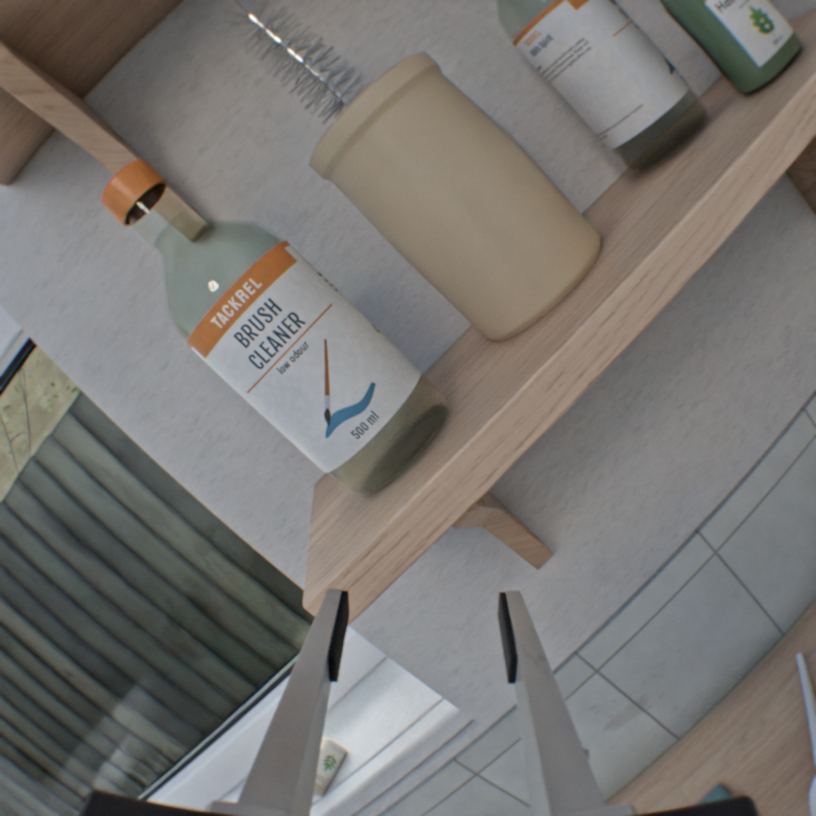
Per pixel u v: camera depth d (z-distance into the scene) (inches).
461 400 13.97
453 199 12.98
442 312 19.18
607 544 21.21
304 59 14.12
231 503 19.38
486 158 12.96
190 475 19.07
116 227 17.52
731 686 22.90
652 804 21.33
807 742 18.05
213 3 16.62
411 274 18.87
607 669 21.84
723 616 22.15
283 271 12.36
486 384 13.42
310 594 11.96
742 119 13.10
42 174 16.87
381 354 13.06
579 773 4.60
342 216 18.33
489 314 14.29
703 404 20.78
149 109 17.01
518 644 6.43
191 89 17.07
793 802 16.52
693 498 21.35
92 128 14.09
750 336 20.60
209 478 19.16
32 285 17.43
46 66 13.37
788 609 22.61
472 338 17.70
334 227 18.36
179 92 17.04
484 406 12.44
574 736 5.04
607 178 19.07
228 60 17.06
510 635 6.69
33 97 12.03
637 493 21.02
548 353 11.83
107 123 16.90
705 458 21.15
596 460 20.62
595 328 11.60
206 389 18.70
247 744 28.69
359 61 17.56
